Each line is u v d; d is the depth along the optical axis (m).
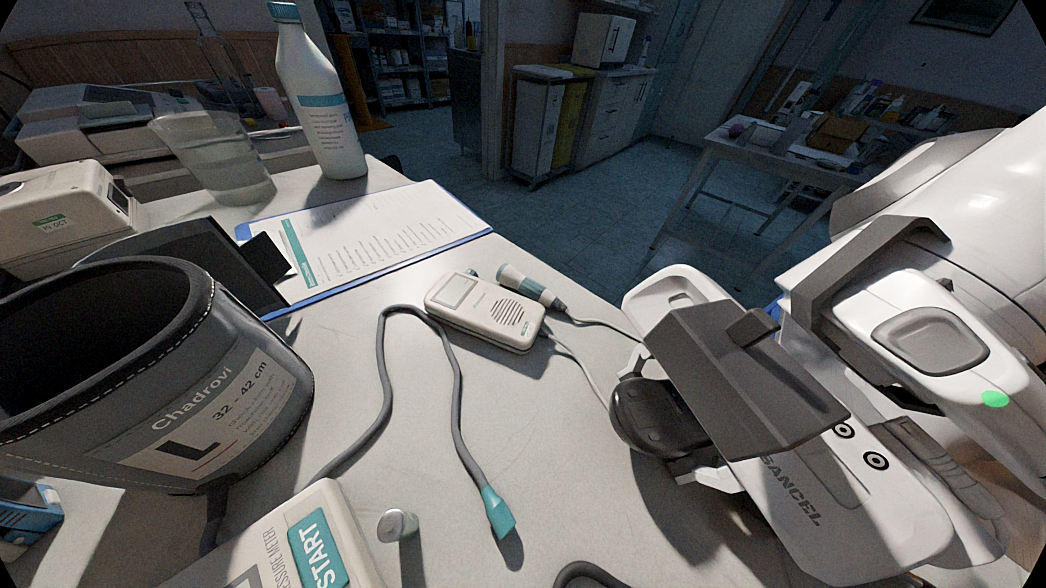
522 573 0.171
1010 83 2.508
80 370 0.159
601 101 2.290
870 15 2.460
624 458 0.222
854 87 3.104
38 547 0.156
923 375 0.097
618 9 2.484
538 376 0.266
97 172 0.321
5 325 0.130
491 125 2.163
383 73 3.738
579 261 1.750
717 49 2.932
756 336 0.117
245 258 0.236
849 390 0.435
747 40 2.758
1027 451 0.081
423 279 0.346
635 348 0.244
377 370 0.256
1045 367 0.116
